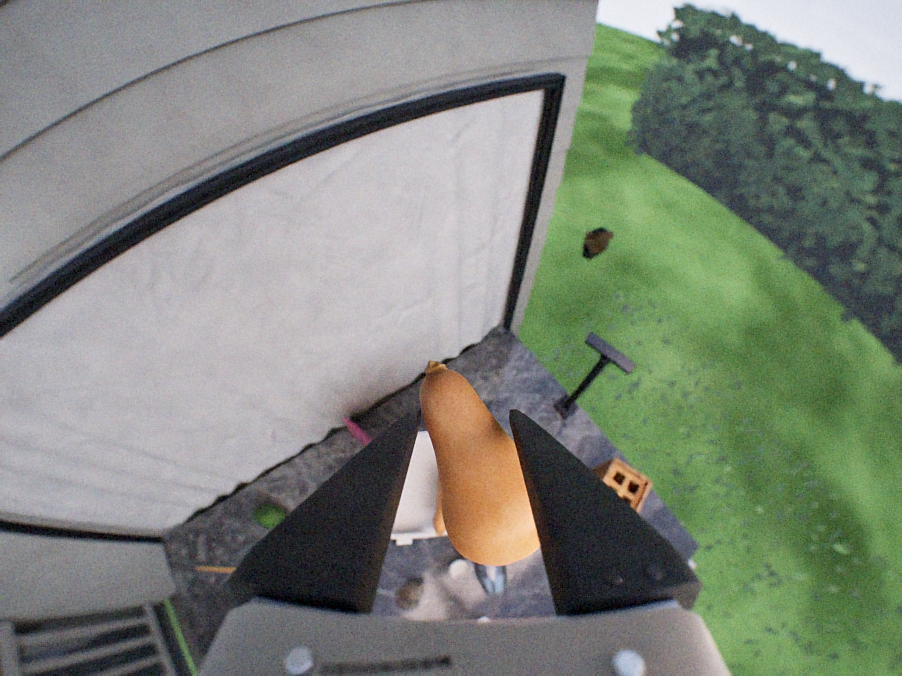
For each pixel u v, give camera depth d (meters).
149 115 0.254
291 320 0.560
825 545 1.335
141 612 1.199
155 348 0.413
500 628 0.057
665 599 0.065
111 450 0.463
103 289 0.305
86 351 0.327
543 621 0.058
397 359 0.895
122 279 0.315
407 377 1.007
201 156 0.320
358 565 0.078
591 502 0.103
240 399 0.617
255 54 0.282
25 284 0.254
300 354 0.654
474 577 0.757
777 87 2.014
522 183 0.674
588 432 0.963
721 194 2.991
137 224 0.269
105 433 0.422
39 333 0.268
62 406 0.341
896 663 0.839
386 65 0.379
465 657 0.050
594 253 2.533
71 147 0.218
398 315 0.760
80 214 0.261
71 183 0.237
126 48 0.196
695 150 2.931
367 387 0.921
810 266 2.568
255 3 0.240
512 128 0.543
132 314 0.352
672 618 0.054
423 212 0.571
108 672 0.736
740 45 2.065
